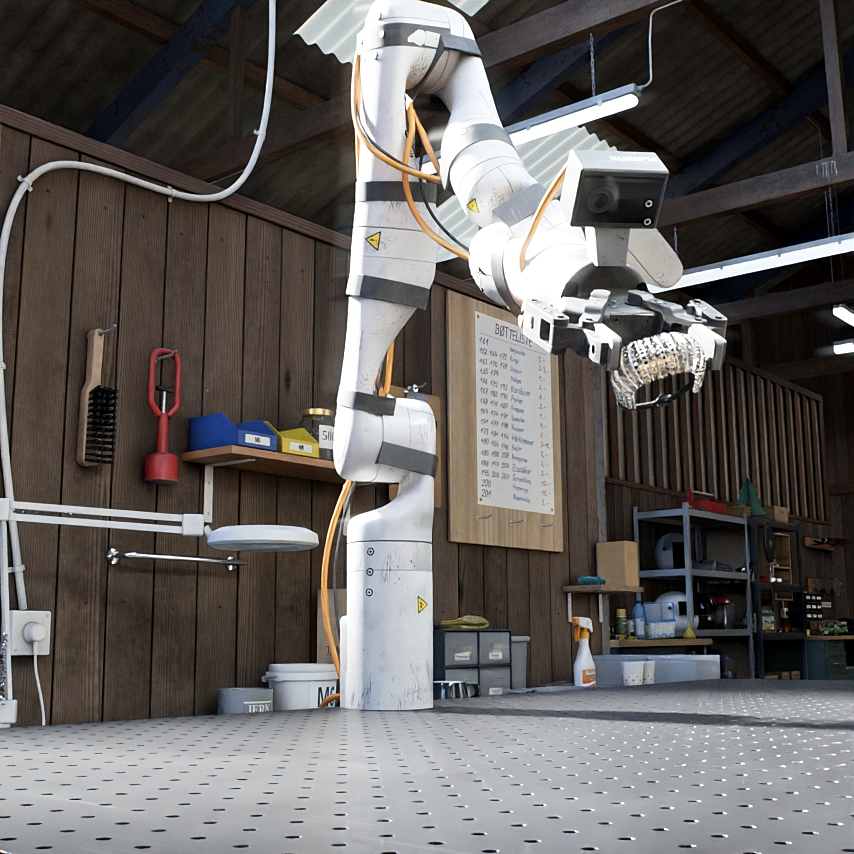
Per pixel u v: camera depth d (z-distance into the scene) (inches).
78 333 93.71
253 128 342.22
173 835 16.76
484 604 132.76
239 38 275.96
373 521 46.71
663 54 368.18
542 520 143.32
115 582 93.67
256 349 109.21
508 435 139.63
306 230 116.27
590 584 144.49
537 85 342.28
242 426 103.60
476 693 103.96
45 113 308.87
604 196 31.15
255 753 28.67
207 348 104.50
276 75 323.04
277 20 304.88
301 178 369.80
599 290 31.59
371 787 22.14
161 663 96.26
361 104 47.17
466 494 131.61
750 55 372.73
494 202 41.32
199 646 99.67
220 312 106.25
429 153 44.77
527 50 214.79
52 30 284.50
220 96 324.64
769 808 18.91
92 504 92.83
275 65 320.75
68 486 91.26
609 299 31.47
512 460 139.67
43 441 89.98
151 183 100.76
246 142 266.27
